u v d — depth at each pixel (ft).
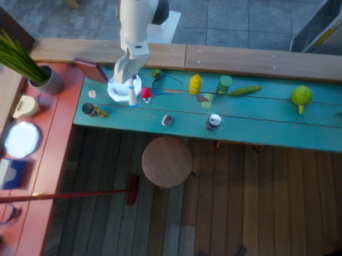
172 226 5.779
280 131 3.291
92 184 6.305
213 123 3.019
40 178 3.366
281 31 7.445
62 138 3.548
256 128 3.337
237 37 7.505
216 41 7.518
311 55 3.479
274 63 3.486
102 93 3.750
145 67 3.902
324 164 5.947
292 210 5.655
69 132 3.573
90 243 5.804
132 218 5.925
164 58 3.682
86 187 6.291
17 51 2.945
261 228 5.585
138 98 3.662
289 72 3.415
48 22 8.467
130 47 1.963
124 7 1.767
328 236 5.389
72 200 6.204
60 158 3.442
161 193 6.072
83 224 5.974
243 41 7.434
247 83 3.587
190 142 6.463
